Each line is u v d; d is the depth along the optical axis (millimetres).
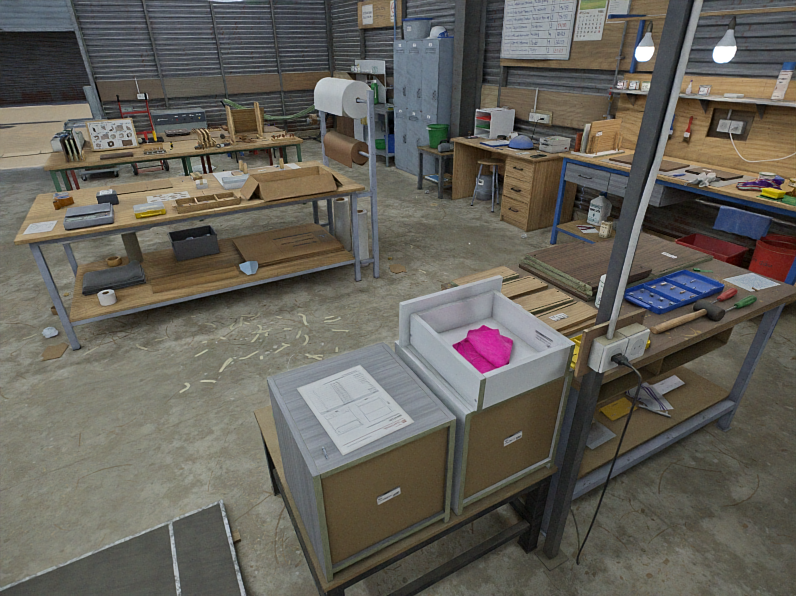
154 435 2386
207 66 8840
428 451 1251
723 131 3547
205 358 2971
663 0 3744
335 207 4259
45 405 2604
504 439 1402
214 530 1870
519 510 1792
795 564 1743
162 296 3256
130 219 2935
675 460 2183
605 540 1840
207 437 2367
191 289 3343
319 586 1548
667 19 943
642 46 3538
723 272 2117
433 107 6131
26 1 7216
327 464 1098
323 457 1117
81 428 2440
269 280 3529
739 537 1841
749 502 1979
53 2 7360
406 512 1323
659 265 2153
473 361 1393
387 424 1209
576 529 1771
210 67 8862
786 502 1975
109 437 2379
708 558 1769
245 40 8960
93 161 4594
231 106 9330
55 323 3388
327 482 1115
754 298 1842
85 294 3285
